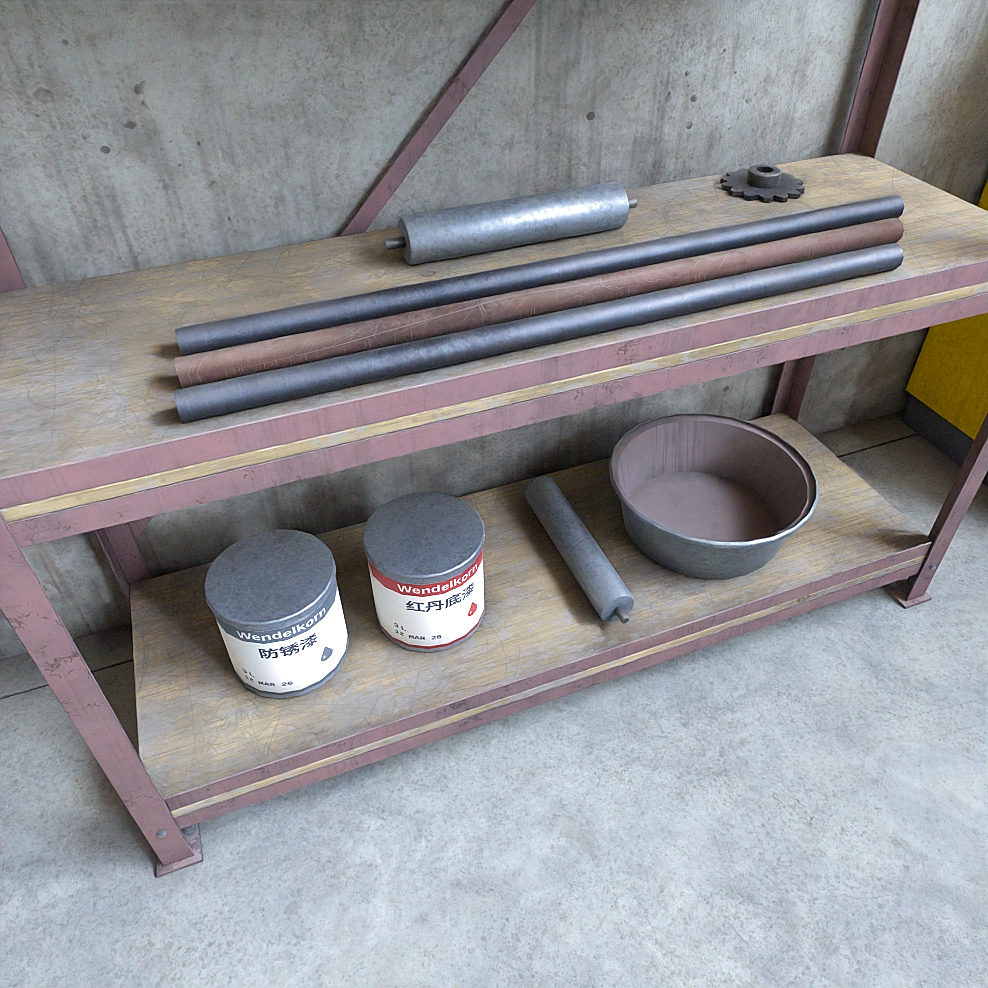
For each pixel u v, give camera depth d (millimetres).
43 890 1065
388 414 764
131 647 1367
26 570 718
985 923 1023
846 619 1397
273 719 1121
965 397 1637
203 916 1039
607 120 1151
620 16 1067
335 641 1147
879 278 977
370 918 1035
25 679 1319
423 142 1055
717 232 1012
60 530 710
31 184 938
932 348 1684
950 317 981
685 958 996
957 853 1090
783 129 1268
